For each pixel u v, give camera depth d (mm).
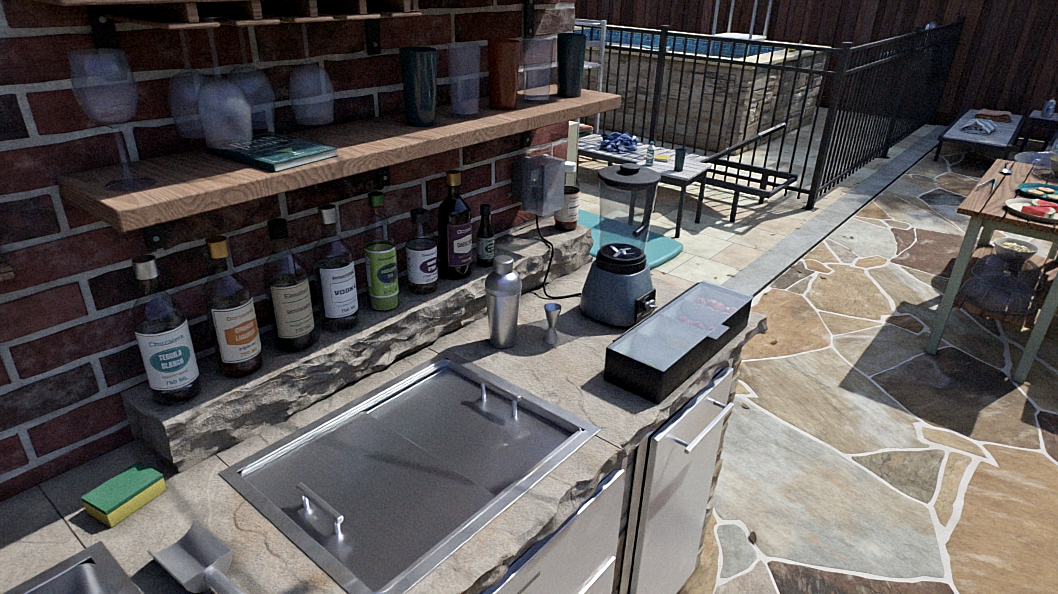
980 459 2734
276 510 1113
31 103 985
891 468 2666
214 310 1196
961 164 6870
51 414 1142
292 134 1300
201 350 1316
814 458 2707
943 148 7465
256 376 1274
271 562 1022
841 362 3369
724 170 6415
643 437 1384
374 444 1283
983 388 3194
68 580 1001
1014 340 3619
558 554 1238
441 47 1554
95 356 1168
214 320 1206
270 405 1293
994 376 3292
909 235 4999
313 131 1326
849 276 4309
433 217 1703
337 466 1225
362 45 1387
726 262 4447
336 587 985
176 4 912
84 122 1044
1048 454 2773
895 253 4683
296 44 1275
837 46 9063
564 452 1264
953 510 2471
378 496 1161
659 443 1462
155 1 861
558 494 1168
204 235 1251
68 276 1096
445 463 1261
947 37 7705
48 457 1160
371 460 1242
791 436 2829
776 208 5460
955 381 3242
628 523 1535
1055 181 3524
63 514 1096
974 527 2395
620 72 7430
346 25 1344
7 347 1060
